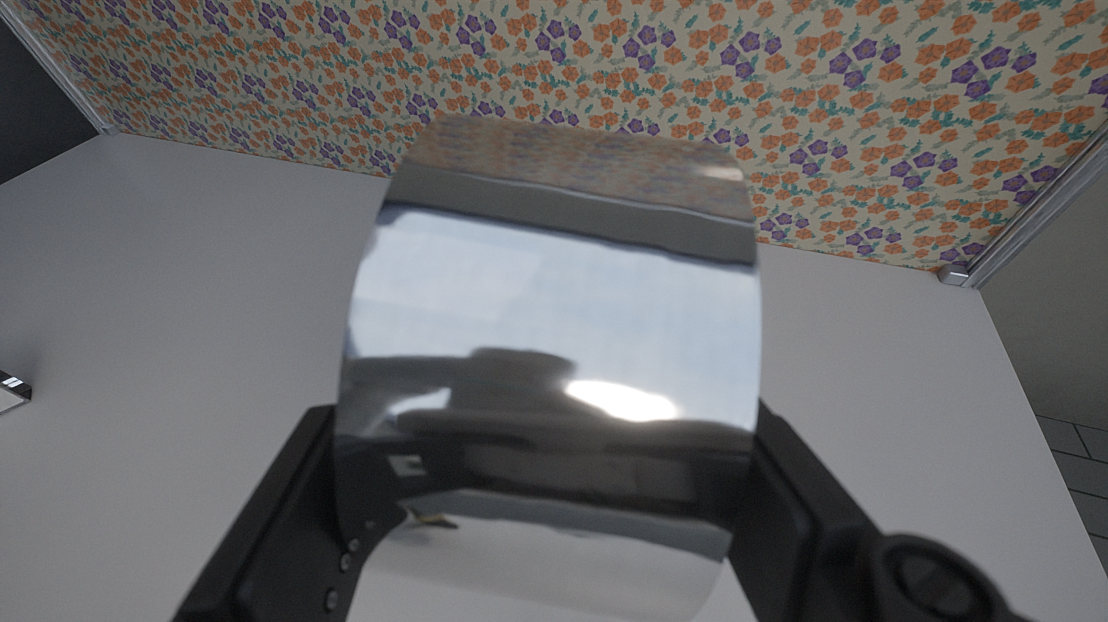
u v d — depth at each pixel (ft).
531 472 0.219
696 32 1.420
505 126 0.310
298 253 1.992
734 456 0.209
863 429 1.326
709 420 0.210
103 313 1.792
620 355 0.215
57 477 1.336
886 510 1.174
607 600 0.252
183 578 1.139
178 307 1.796
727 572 1.096
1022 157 1.375
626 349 0.215
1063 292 2.980
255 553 0.193
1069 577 1.058
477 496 0.225
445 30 1.687
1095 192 2.508
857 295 1.681
